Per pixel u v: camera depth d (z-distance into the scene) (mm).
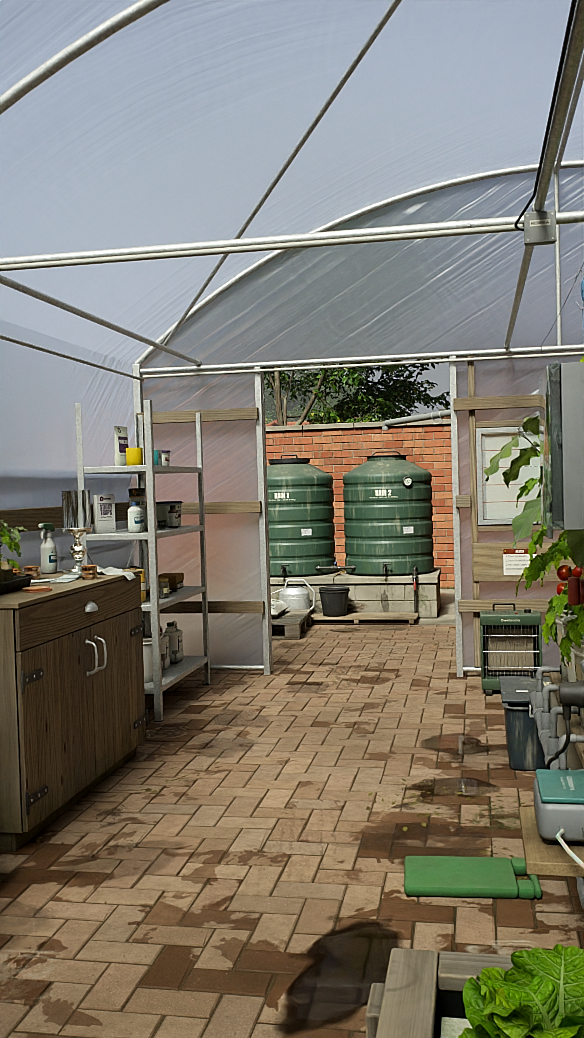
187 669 5525
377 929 2621
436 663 6425
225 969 2438
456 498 5873
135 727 4270
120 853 3231
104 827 3480
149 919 2730
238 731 4793
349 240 2966
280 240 3031
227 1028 2170
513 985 971
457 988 1098
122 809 3670
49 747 3427
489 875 2875
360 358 5994
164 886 2952
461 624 5939
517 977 978
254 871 3044
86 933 2654
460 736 4569
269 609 6237
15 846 3268
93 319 4484
